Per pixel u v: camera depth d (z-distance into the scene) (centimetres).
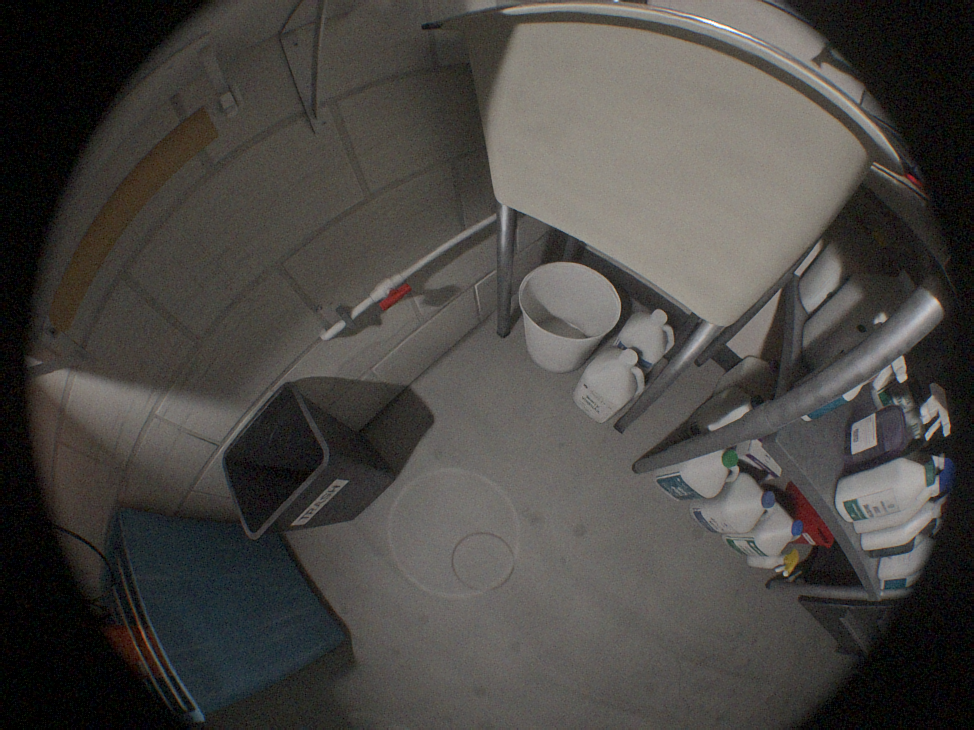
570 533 67.1
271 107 16.4
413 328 74.4
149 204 10.4
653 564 59.6
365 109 26.8
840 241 20.5
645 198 25.6
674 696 32.6
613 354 65.6
